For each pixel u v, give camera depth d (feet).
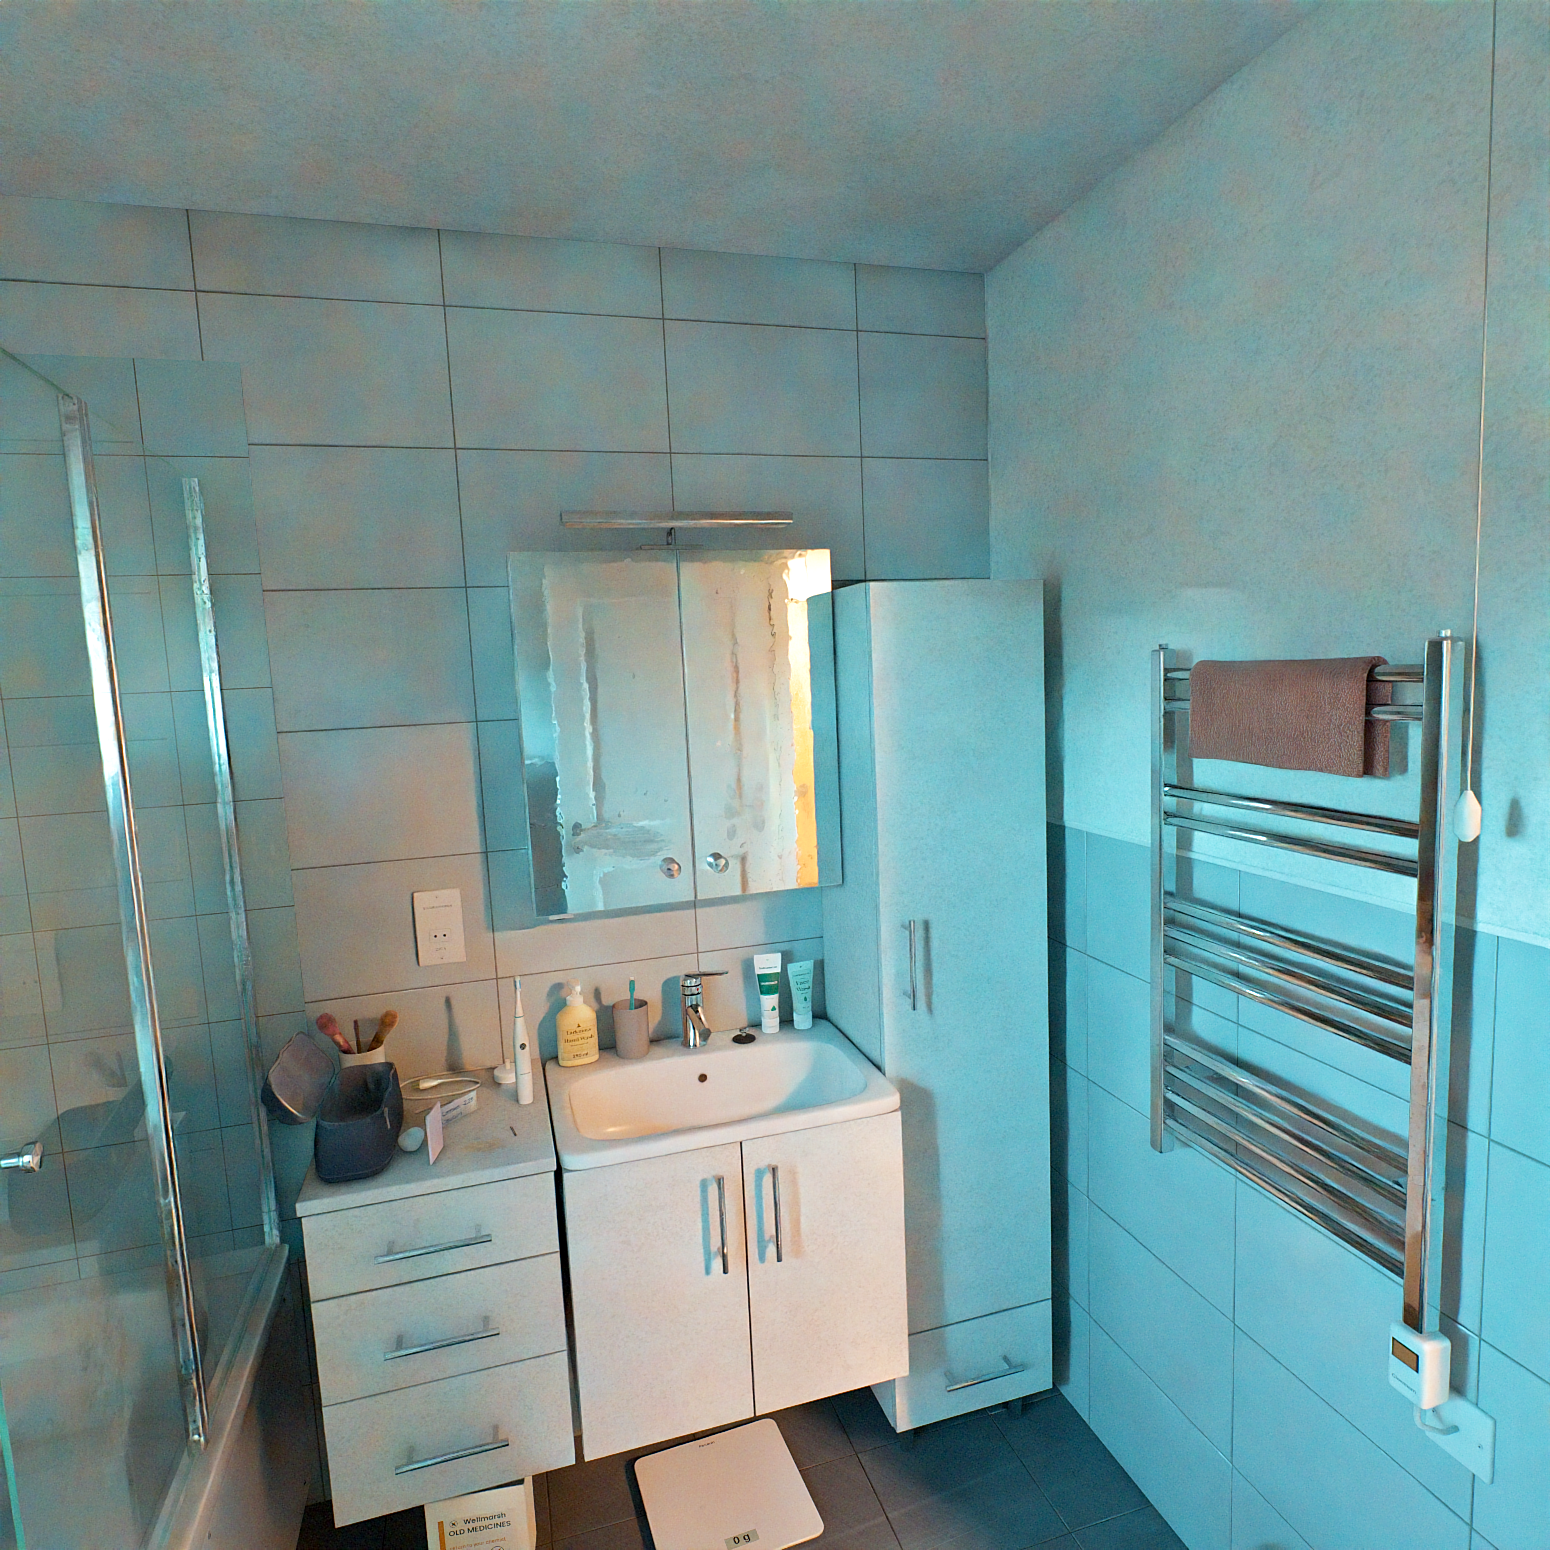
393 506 5.853
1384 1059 4.176
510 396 5.984
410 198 5.400
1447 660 3.465
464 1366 5.061
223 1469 4.400
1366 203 3.951
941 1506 6.075
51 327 5.270
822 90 4.551
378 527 5.839
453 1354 5.038
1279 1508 4.967
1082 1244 6.561
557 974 6.412
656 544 5.971
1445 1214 3.951
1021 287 6.407
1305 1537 4.809
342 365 5.698
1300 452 4.360
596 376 6.121
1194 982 5.298
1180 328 5.026
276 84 4.320
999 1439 6.577
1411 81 3.726
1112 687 5.798
